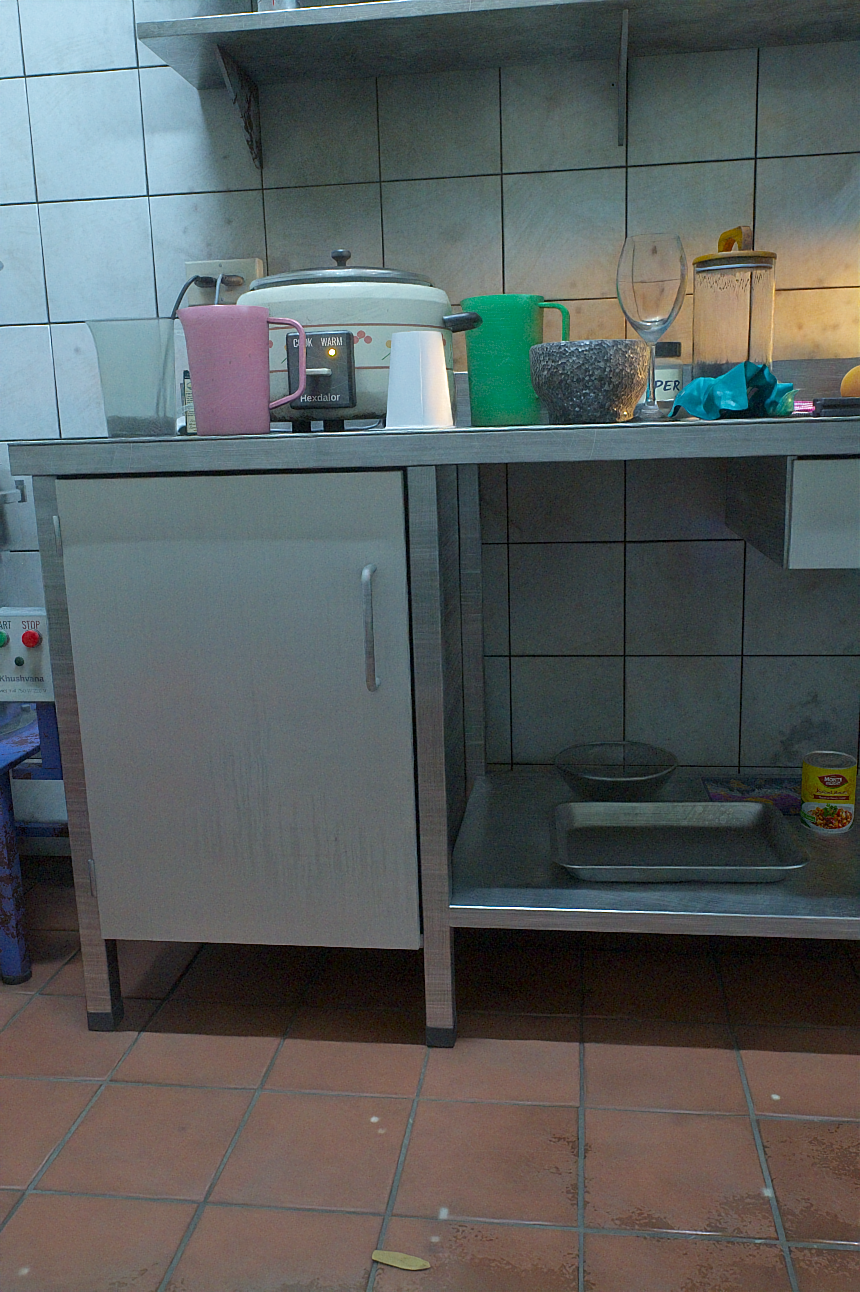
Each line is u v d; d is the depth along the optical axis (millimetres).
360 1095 1332
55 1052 1441
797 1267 1040
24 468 1305
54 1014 1536
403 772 1336
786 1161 1186
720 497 1806
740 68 1671
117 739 1377
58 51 1799
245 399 1291
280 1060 1407
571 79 1705
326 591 1301
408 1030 1467
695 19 1531
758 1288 1016
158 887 1413
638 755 1915
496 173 1749
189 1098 1333
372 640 1266
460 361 1816
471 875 1475
